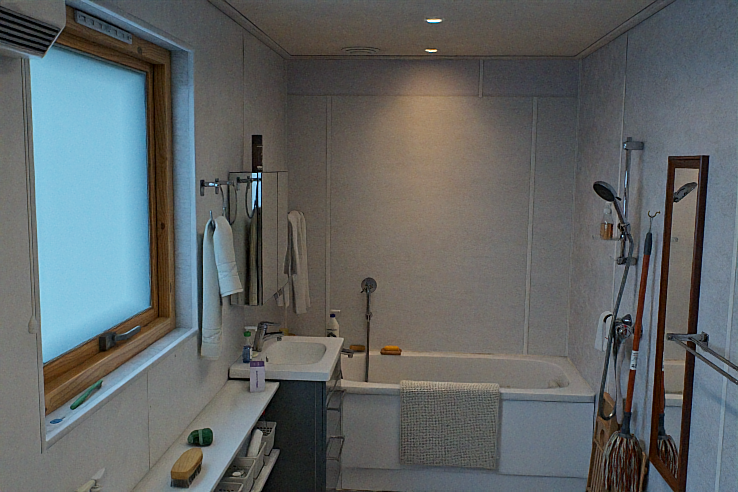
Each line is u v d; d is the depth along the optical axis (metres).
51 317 1.824
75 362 1.930
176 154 2.517
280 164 4.071
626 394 3.011
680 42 2.472
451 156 4.119
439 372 4.194
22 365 1.442
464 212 4.151
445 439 3.585
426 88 4.084
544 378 4.094
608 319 2.963
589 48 3.640
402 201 4.172
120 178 2.227
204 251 2.552
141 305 2.420
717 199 2.137
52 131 1.809
